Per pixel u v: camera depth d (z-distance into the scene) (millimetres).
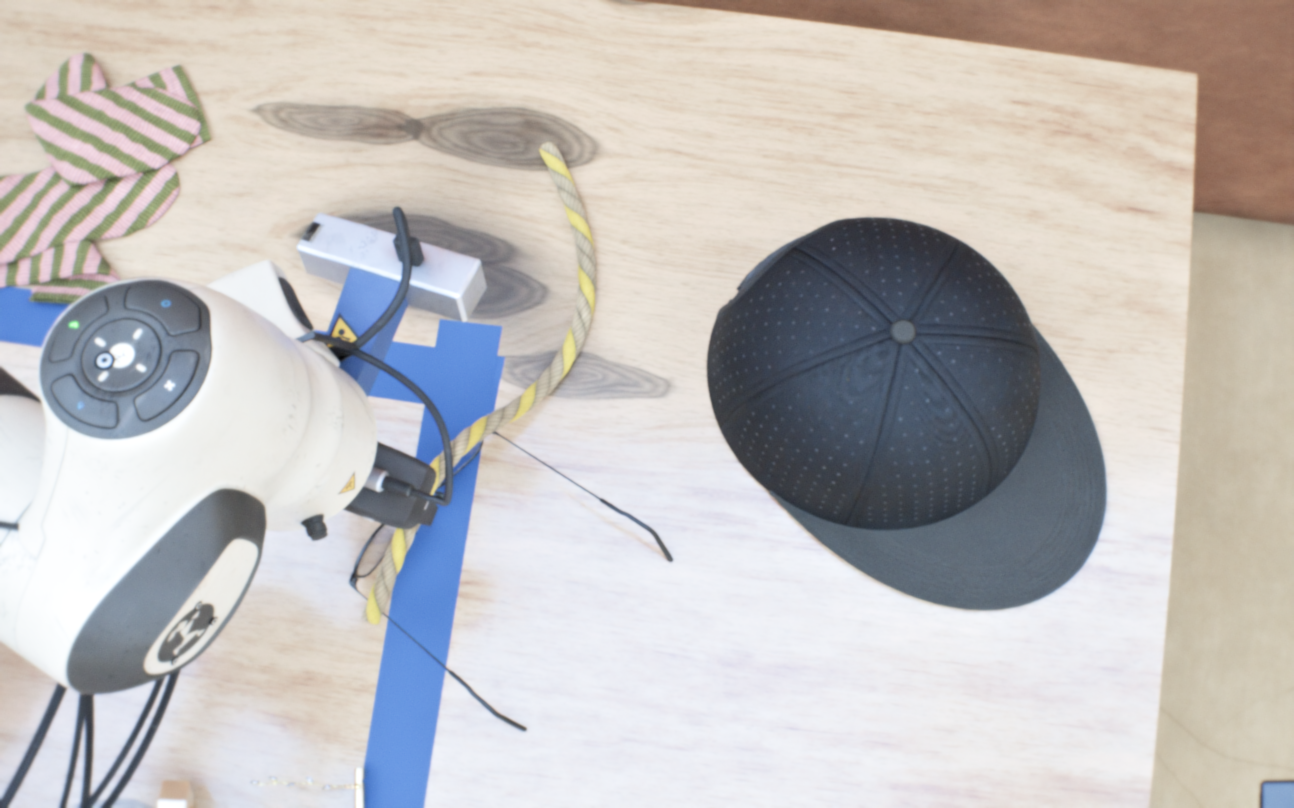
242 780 1030
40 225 1111
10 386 737
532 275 1115
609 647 1053
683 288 1113
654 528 1072
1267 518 1863
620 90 1149
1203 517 1863
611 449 1085
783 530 1072
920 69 1154
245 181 1131
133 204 1123
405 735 1038
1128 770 1034
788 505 1069
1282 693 1812
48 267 1106
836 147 1139
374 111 1144
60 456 662
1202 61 1600
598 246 1120
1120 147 1140
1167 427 1090
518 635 1055
